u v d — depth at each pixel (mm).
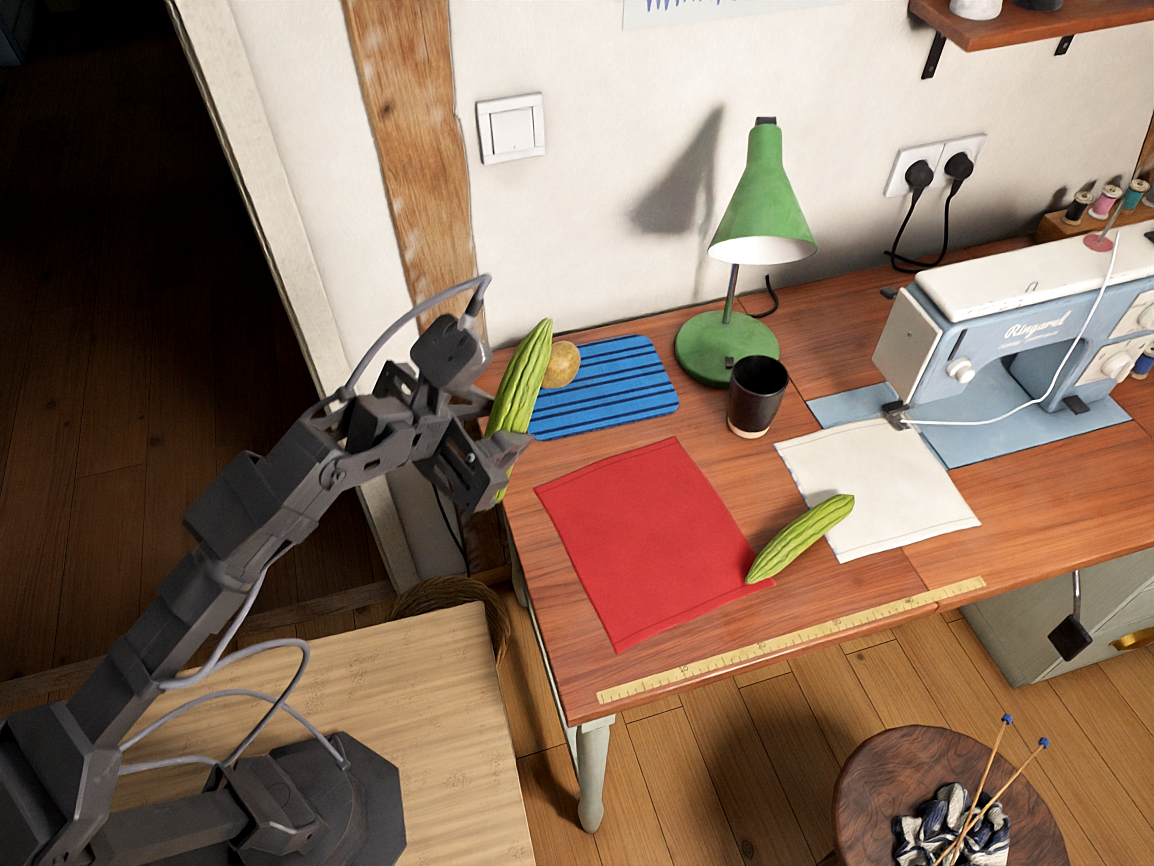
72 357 2283
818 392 1179
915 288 964
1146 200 1385
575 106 999
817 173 1200
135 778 945
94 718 535
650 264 1236
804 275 1362
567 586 976
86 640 1734
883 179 1250
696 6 948
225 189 2809
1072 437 1123
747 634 935
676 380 1195
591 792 1261
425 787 936
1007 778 1109
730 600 962
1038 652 1555
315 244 1035
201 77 844
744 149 1126
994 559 998
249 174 925
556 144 1031
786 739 1593
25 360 2276
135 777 946
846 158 1195
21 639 1737
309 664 1033
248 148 902
